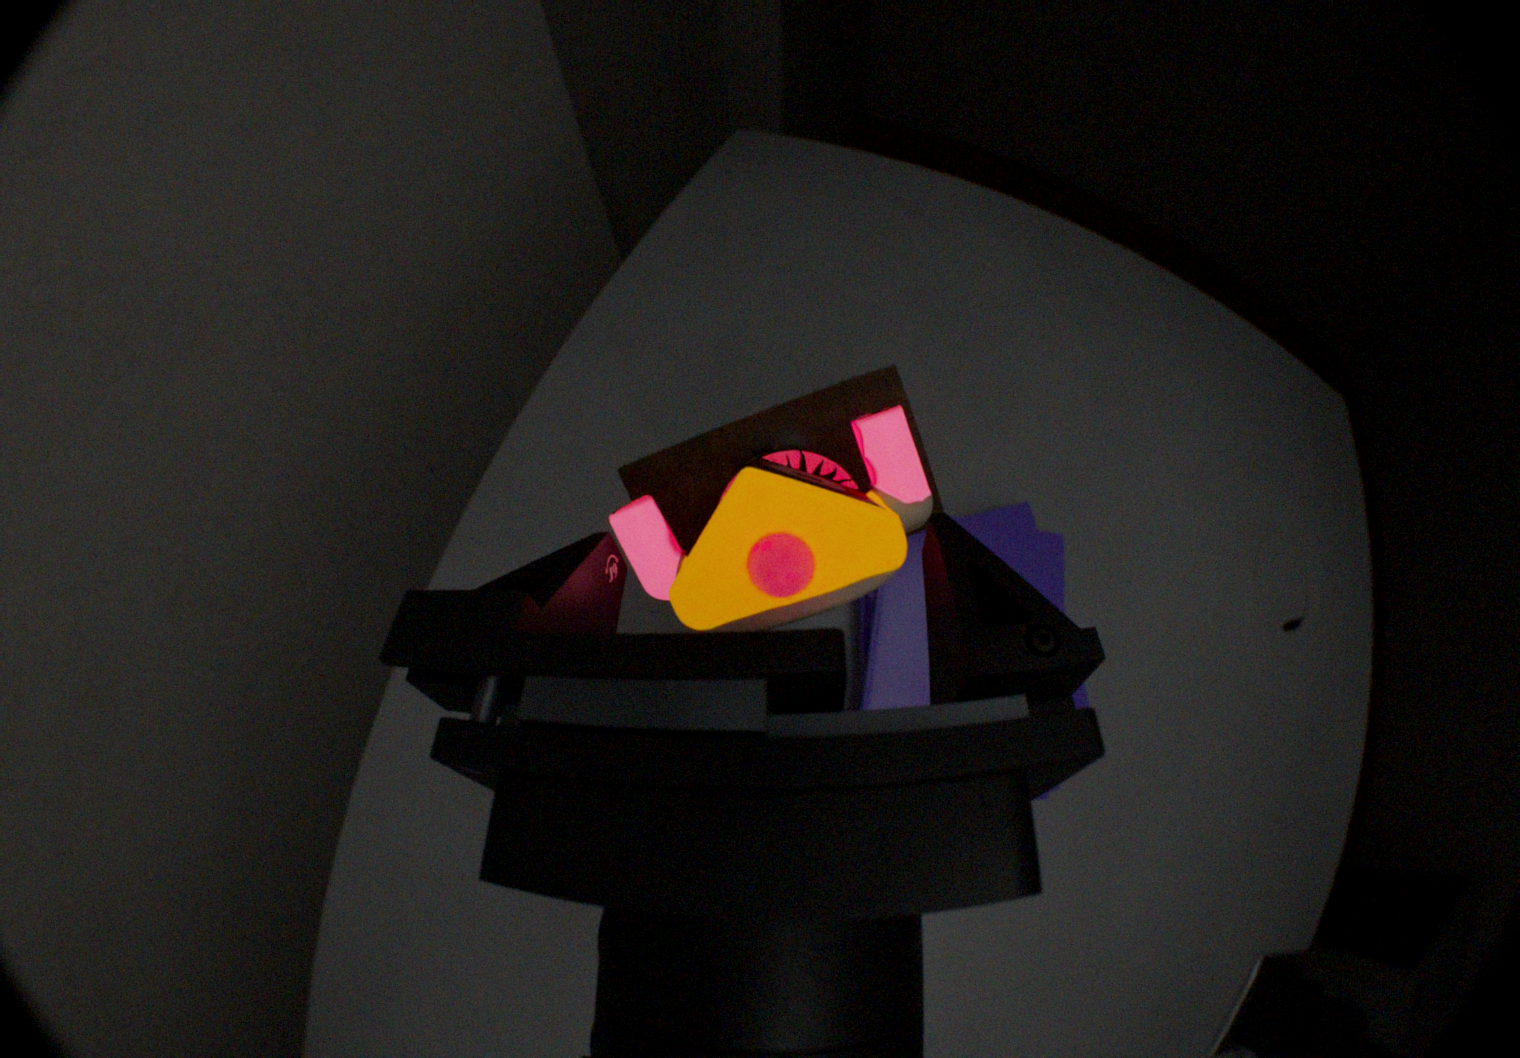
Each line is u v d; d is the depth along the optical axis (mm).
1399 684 905
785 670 72
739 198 643
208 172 191
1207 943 295
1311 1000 154
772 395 529
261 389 349
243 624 392
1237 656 404
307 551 472
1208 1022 248
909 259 589
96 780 181
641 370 549
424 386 581
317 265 354
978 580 112
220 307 269
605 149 911
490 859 60
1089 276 580
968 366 532
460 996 336
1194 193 1510
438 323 558
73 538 171
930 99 1849
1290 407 502
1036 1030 298
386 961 344
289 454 410
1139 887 339
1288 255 1382
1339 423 490
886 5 1445
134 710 244
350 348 443
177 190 172
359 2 209
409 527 644
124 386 197
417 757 425
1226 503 462
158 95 104
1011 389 520
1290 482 464
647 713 73
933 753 61
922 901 51
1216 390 514
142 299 187
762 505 100
